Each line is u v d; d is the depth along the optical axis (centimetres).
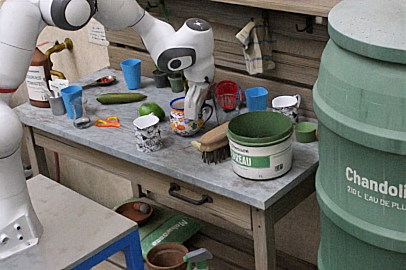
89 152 237.2
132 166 224.1
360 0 165.1
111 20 181.0
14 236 179.8
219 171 200.7
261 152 189.2
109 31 275.2
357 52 147.7
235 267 258.4
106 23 182.2
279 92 229.9
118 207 279.2
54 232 186.7
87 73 309.9
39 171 263.3
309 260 263.1
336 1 197.9
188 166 205.1
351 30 150.2
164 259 253.1
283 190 190.2
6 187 175.8
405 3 155.1
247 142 188.8
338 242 170.3
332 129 157.4
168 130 227.6
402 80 142.5
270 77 241.3
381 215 155.4
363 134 149.3
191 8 241.4
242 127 203.6
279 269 254.8
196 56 200.6
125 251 190.0
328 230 174.4
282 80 238.3
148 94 255.7
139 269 191.7
